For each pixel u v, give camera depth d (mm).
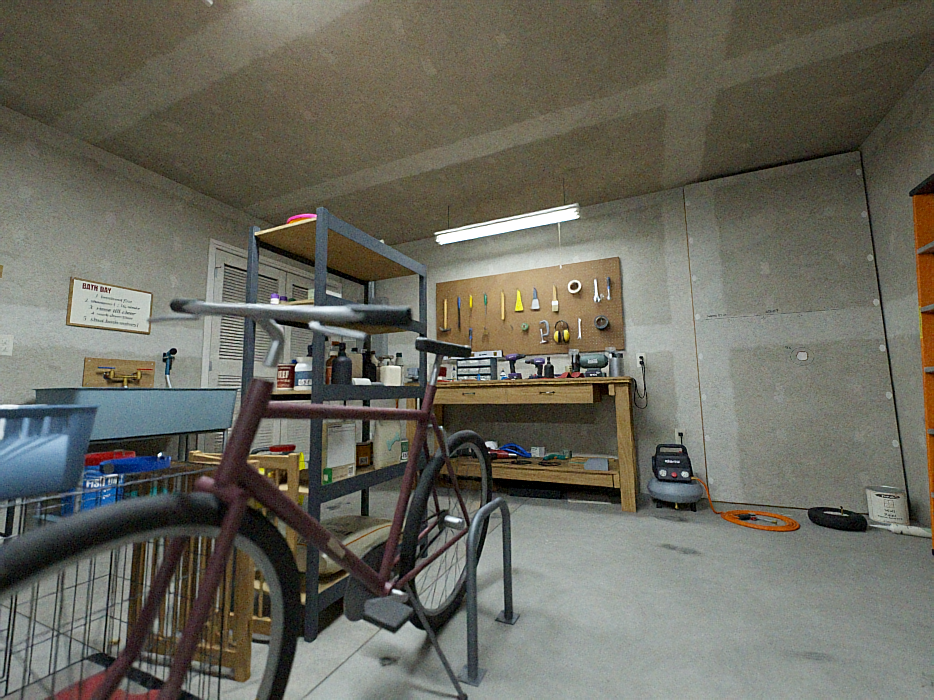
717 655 1210
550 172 3001
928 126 2087
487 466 1676
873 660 1177
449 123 2441
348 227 1593
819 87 2194
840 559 1875
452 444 1354
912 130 2208
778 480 2719
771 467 2741
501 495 3143
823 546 2032
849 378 2617
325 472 1470
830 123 2494
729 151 2771
